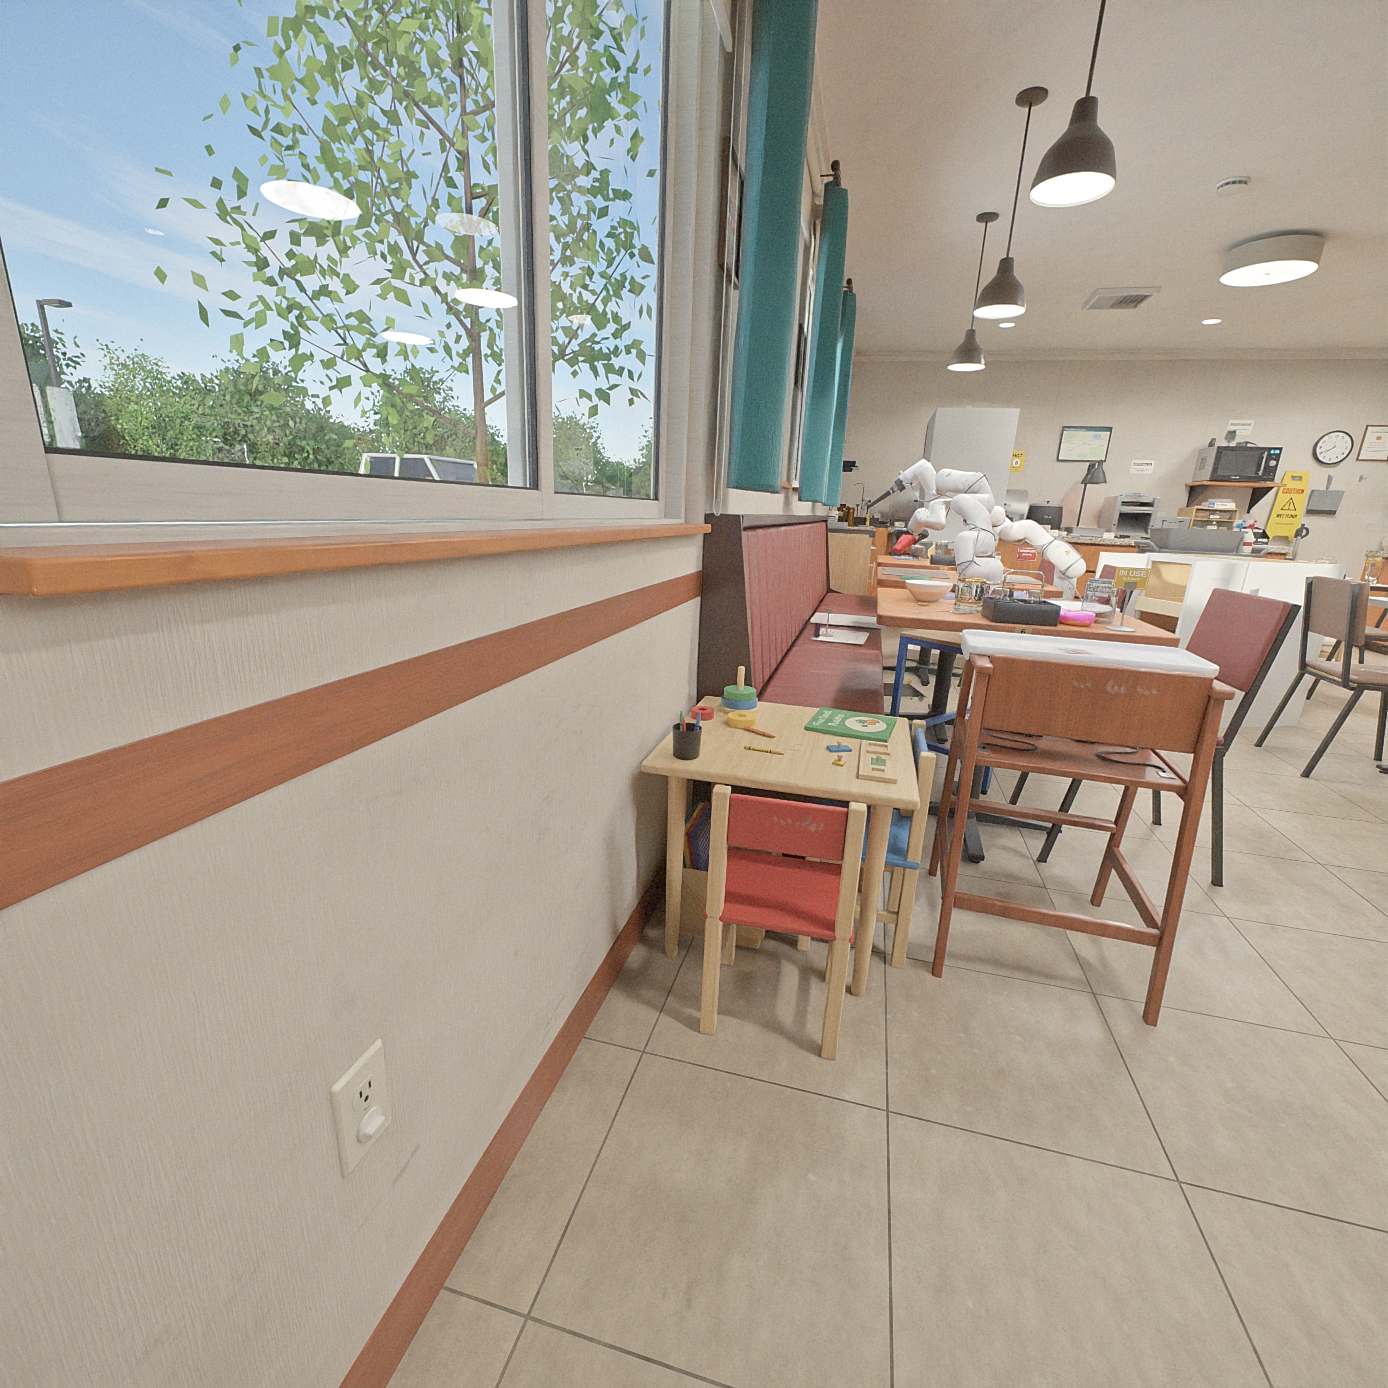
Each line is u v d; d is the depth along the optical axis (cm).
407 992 74.7
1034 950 164.7
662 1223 98.1
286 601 53.4
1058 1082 126.1
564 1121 113.5
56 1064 40.9
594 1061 126.0
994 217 370.5
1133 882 159.3
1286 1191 107.1
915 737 162.0
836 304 307.7
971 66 250.9
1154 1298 91.4
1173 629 409.8
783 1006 142.2
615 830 137.4
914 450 710.2
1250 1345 86.6
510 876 95.3
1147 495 647.8
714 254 160.8
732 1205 101.1
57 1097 41.2
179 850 47.1
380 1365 77.1
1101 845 220.6
